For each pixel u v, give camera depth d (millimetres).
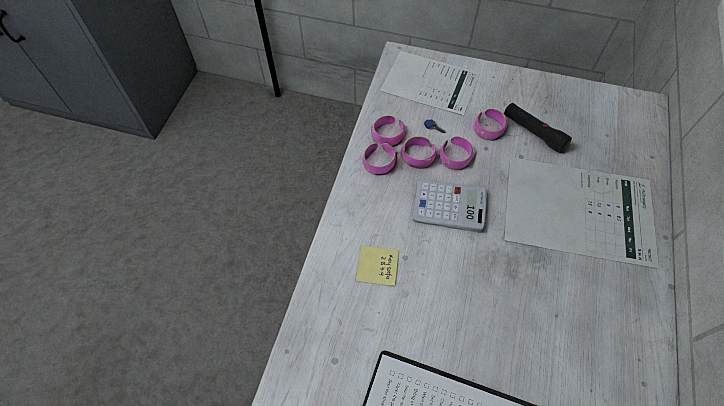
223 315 1803
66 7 1607
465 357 882
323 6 1883
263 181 2096
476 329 907
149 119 2125
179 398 1660
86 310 1815
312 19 1951
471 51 1868
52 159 2157
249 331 1773
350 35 1966
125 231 1978
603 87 1205
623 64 1599
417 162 1066
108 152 2175
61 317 1802
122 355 1732
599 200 1043
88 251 1934
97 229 1983
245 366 1712
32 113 2288
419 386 853
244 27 2090
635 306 928
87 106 2107
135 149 2183
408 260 976
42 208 2033
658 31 1364
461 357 882
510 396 845
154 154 2169
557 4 1615
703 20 1108
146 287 1858
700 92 1039
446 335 901
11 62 1980
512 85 1210
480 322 913
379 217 1025
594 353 885
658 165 1089
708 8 1098
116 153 2172
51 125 2252
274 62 2221
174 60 2201
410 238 1001
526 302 932
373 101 1185
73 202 2047
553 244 992
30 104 2233
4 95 2229
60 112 2218
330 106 2304
